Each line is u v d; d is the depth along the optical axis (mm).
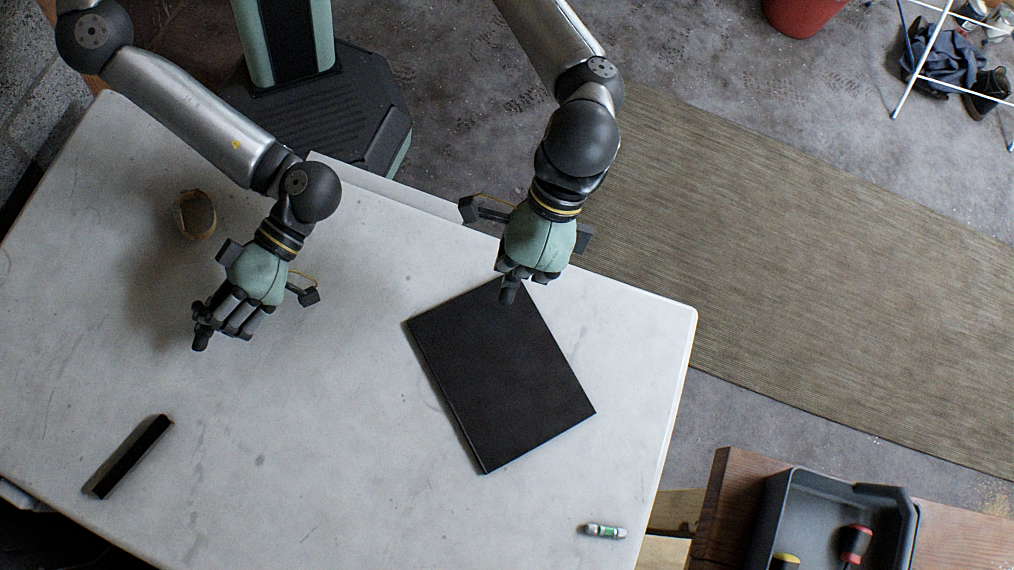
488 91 2119
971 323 1723
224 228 974
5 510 1264
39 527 1304
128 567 1358
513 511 786
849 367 1669
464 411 843
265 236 813
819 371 1668
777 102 2133
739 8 2338
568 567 749
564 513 784
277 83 1780
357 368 878
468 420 837
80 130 1048
